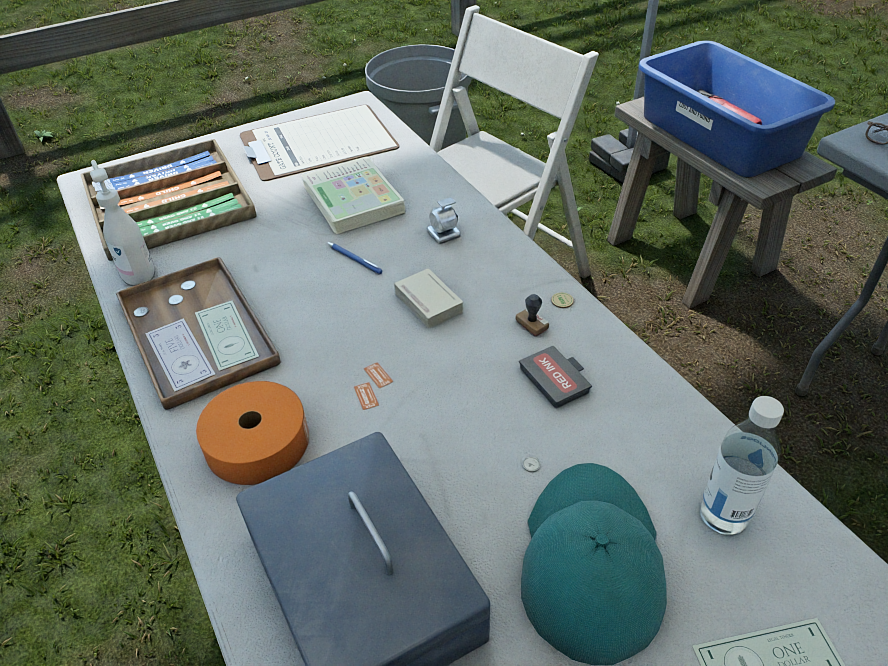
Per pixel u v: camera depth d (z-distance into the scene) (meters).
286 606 0.818
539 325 1.235
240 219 1.494
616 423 1.104
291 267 1.390
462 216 1.490
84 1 4.428
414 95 2.564
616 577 0.827
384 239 1.443
